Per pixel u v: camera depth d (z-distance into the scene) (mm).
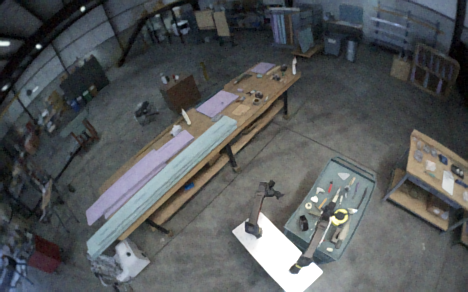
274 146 3025
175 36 12704
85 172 3594
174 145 2120
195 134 2273
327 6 5671
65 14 4746
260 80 2879
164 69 7051
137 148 3751
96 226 2462
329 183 1532
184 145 2110
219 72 5466
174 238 2216
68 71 9736
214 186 2723
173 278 1792
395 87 3444
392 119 2799
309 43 5124
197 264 1916
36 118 8192
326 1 5520
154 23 13791
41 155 5317
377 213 1810
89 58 6975
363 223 1797
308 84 4102
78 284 1559
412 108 2839
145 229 2362
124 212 1527
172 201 2336
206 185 2762
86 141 4527
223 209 2429
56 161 4428
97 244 1298
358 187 1397
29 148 5290
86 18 8912
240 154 3058
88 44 10237
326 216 945
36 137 6177
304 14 5180
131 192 1788
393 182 1838
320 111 3378
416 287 842
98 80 7947
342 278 1413
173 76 3700
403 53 4395
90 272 1783
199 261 1943
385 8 3893
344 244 1116
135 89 6358
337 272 1488
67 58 9260
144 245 2170
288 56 5435
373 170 2256
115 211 1661
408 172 1297
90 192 3085
